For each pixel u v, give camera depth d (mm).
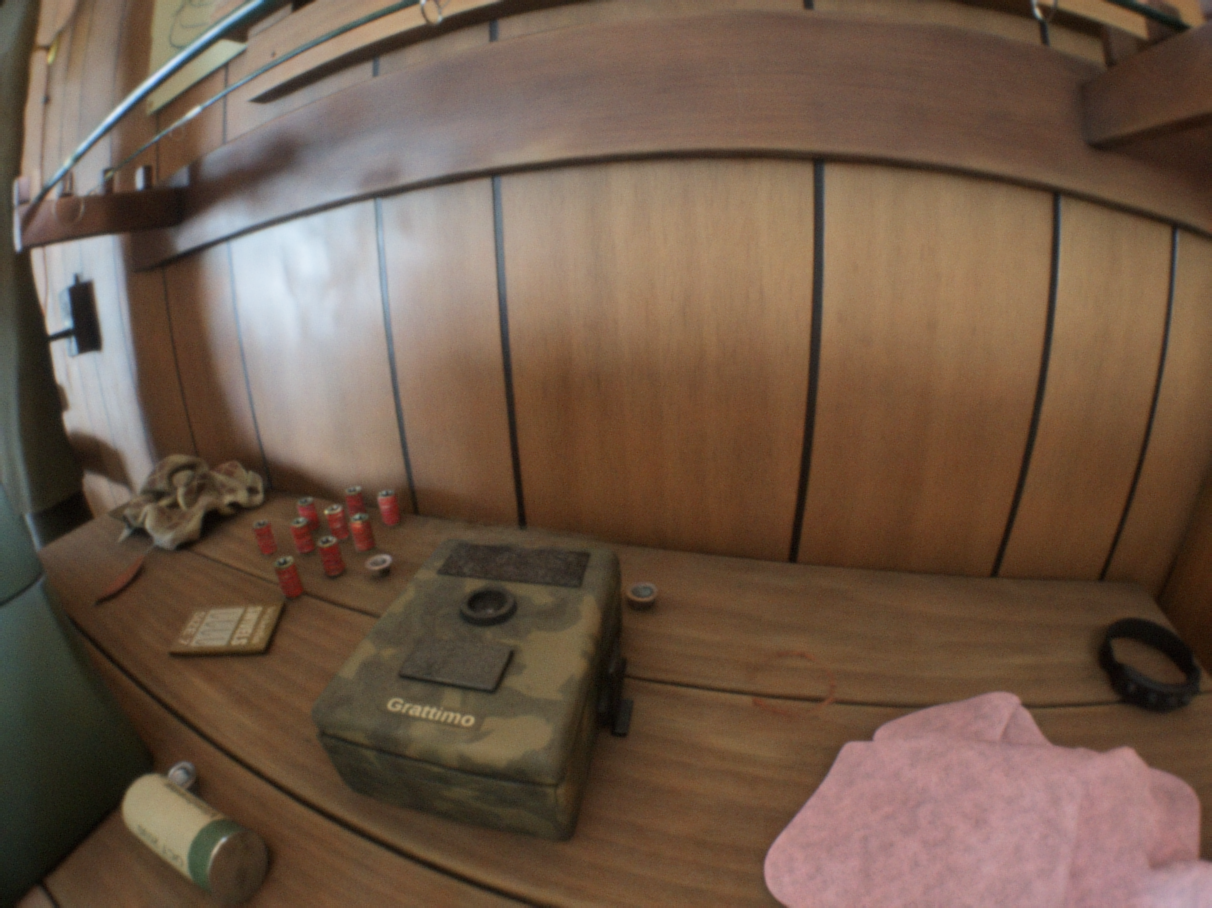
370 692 175
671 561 363
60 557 335
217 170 349
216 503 398
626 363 342
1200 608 213
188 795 140
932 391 290
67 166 203
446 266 351
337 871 147
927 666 245
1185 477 240
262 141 327
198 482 422
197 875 110
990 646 250
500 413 382
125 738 153
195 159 379
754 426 333
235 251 403
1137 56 113
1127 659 209
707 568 353
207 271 423
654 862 161
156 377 511
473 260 344
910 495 317
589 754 200
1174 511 251
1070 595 277
